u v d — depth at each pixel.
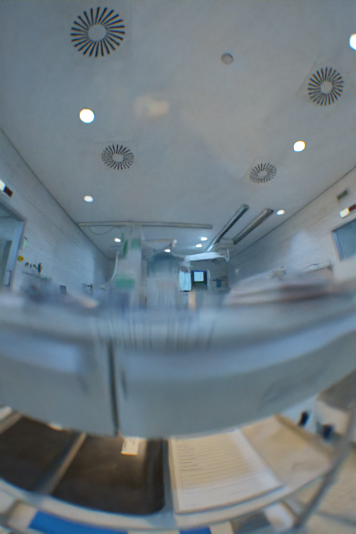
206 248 6.120
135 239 0.549
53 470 0.126
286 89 0.952
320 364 0.140
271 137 1.644
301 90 0.891
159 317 0.230
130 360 0.121
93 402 0.113
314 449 0.152
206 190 2.944
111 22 0.427
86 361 0.107
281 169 2.174
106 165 2.242
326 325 0.155
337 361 0.142
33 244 2.357
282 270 3.622
